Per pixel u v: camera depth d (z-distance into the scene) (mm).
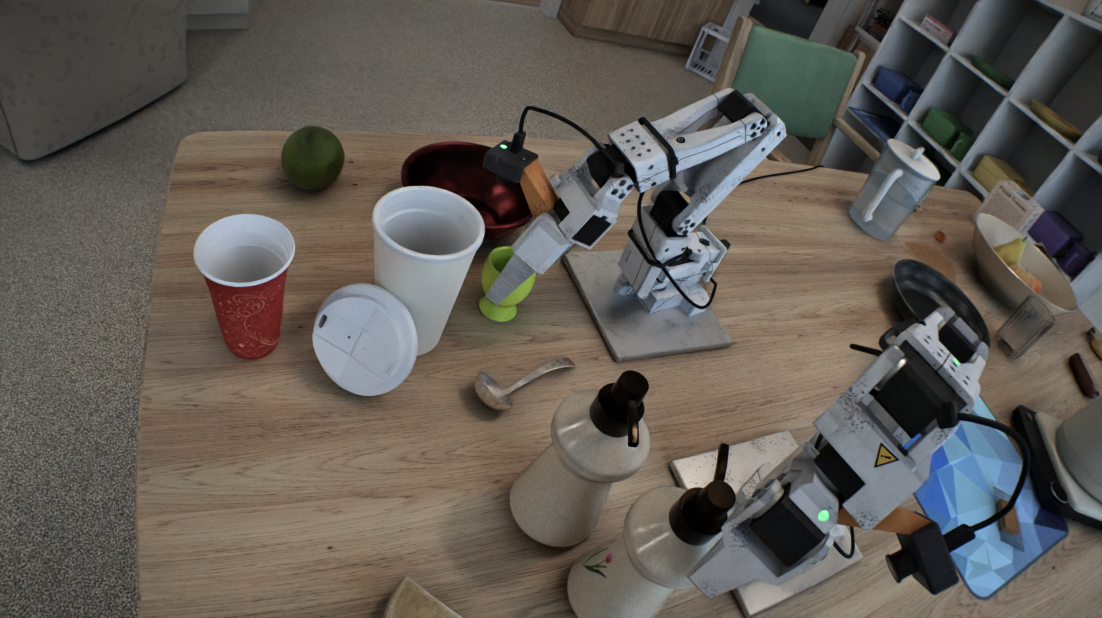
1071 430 666
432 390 530
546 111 491
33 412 1065
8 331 1164
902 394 257
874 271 911
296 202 647
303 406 481
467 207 504
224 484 414
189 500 395
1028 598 530
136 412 1165
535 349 597
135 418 1155
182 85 2053
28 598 834
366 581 399
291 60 2372
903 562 261
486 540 448
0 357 1114
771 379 662
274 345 503
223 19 2412
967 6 2078
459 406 527
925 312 866
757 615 457
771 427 611
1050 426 717
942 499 602
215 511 397
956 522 582
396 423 497
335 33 2650
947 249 1082
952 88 2062
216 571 367
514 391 555
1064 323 1065
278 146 708
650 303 663
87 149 1670
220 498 405
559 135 2483
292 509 419
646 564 337
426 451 487
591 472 374
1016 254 1011
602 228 516
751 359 676
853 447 265
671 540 338
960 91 2091
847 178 1145
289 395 484
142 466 398
